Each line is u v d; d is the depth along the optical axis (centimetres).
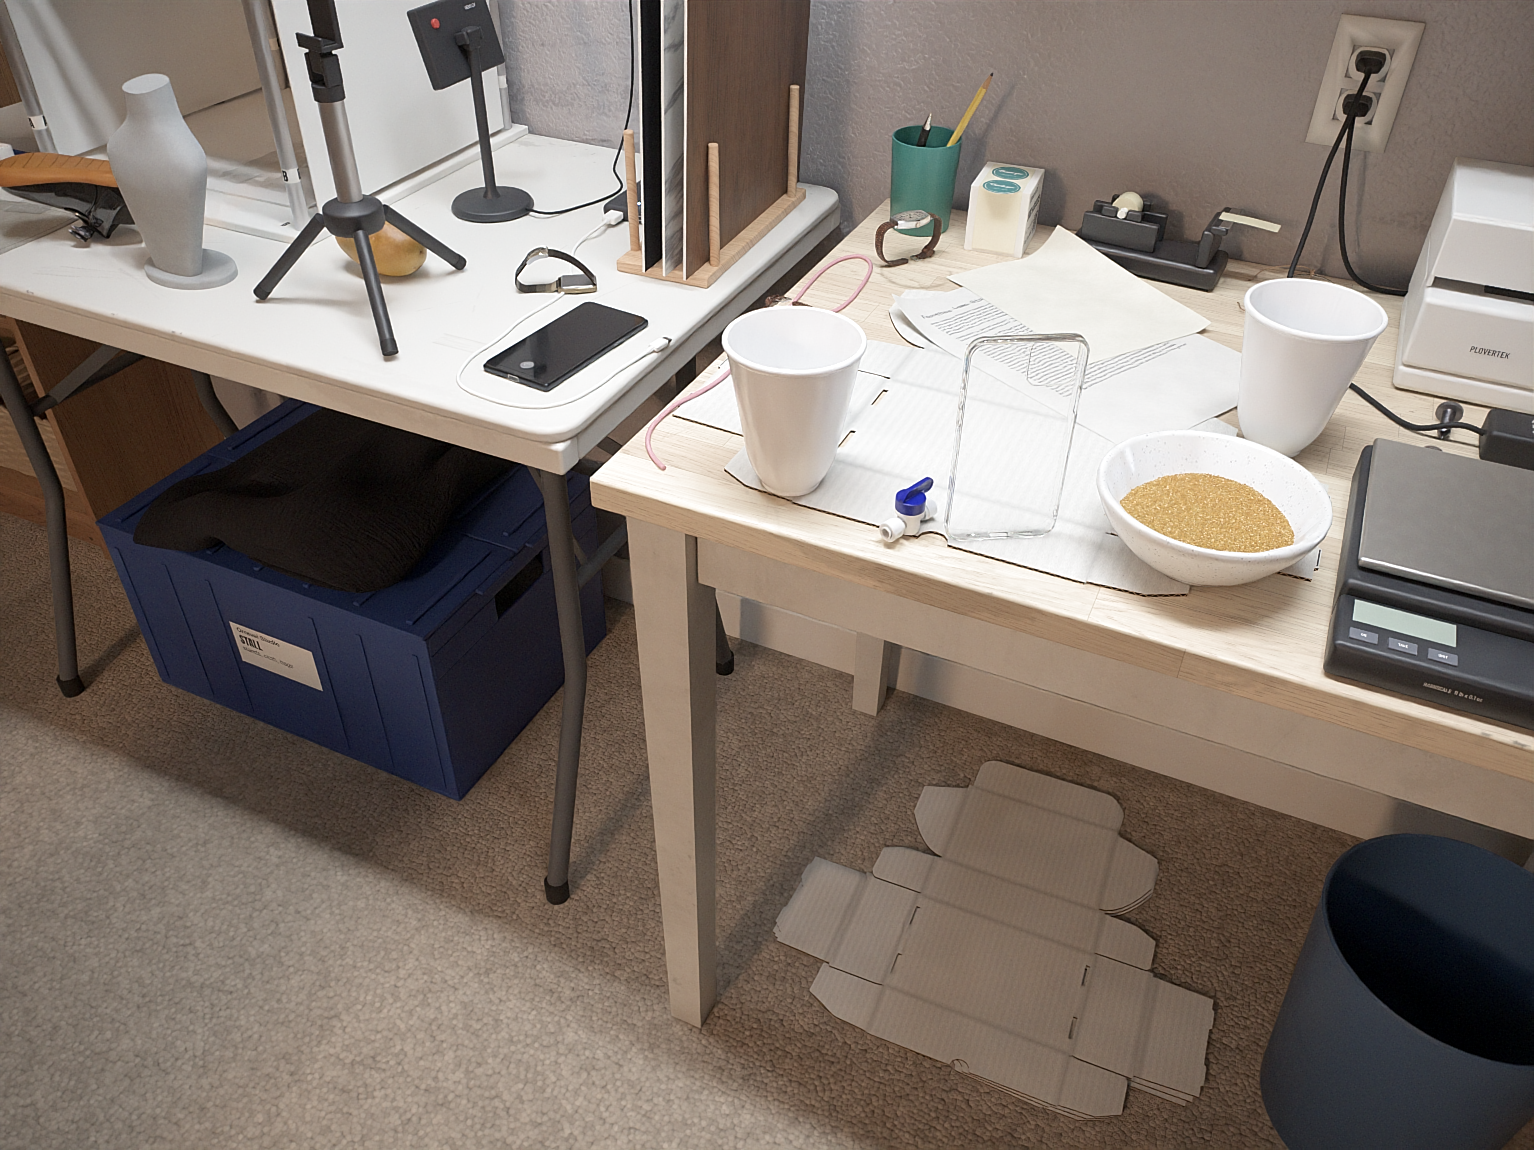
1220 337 109.9
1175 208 124.7
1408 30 107.1
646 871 152.9
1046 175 128.4
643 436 95.2
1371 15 108.1
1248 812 161.8
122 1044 133.5
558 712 175.1
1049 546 83.9
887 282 118.4
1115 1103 128.6
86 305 112.4
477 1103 128.6
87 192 119.4
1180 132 120.4
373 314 104.1
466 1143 125.2
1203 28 114.4
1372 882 124.3
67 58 134.8
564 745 140.1
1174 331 109.9
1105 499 79.0
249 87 158.2
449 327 109.6
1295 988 120.8
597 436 101.3
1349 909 126.2
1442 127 110.5
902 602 88.9
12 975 140.1
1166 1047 133.8
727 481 90.4
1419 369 100.8
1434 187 113.5
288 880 151.1
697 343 114.0
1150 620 78.2
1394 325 112.3
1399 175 114.2
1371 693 73.0
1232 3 112.2
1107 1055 132.9
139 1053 132.6
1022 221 120.9
